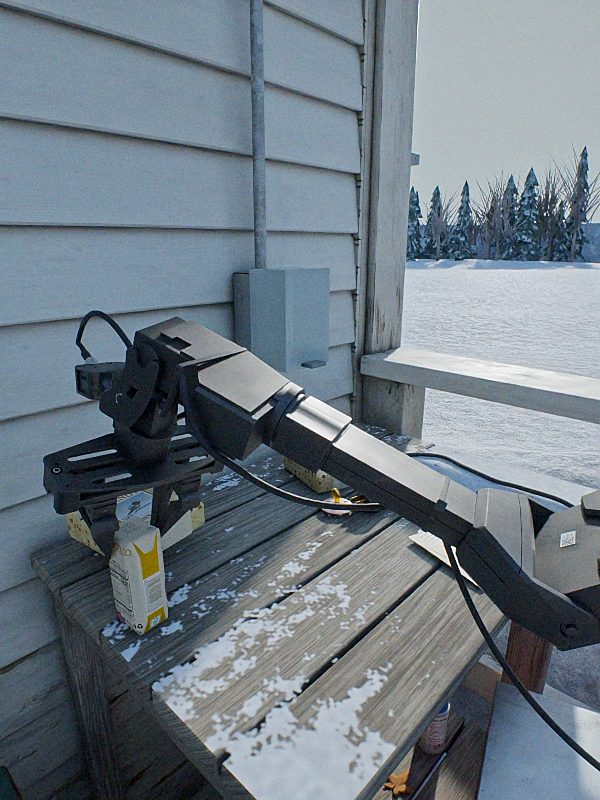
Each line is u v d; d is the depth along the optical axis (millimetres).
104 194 580
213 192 691
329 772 339
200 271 702
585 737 548
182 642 455
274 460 849
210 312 737
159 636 462
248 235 760
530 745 541
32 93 501
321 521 660
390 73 874
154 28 577
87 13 521
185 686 408
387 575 551
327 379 962
